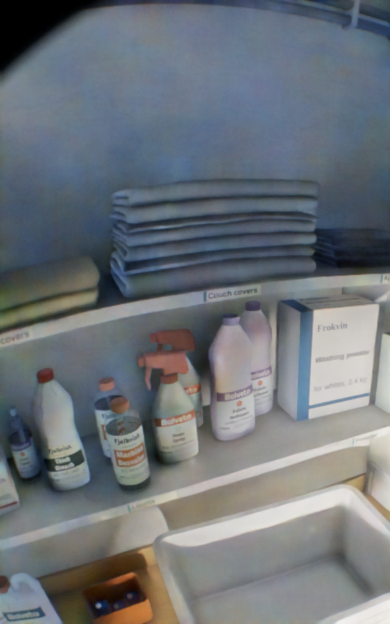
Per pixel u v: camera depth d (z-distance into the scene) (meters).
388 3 0.761
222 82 0.716
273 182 0.667
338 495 1.228
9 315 0.506
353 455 1.499
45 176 0.615
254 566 1.172
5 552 0.899
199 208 0.611
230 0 0.564
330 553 1.300
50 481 0.749
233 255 0.694
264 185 0.658
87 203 0.703
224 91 0.731
